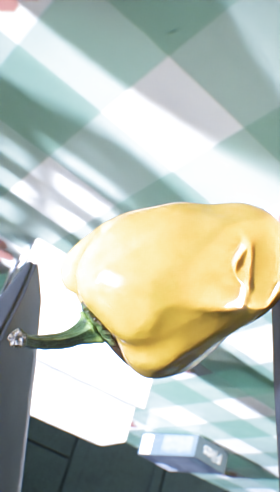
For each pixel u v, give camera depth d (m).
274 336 0.131
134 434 0.850
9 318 0.112
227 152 0.315
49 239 0.443
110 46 0.276
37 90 0.314
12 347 0.113
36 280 0.132
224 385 0.594
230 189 0.340
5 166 0.380
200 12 0.247
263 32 0.246
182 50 0.267
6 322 0.111
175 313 0.104
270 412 0.626
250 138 0.302
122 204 0.381
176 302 0.104
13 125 0.343
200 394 0.634
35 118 0.333
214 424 0.711
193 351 0.108
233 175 0.329
